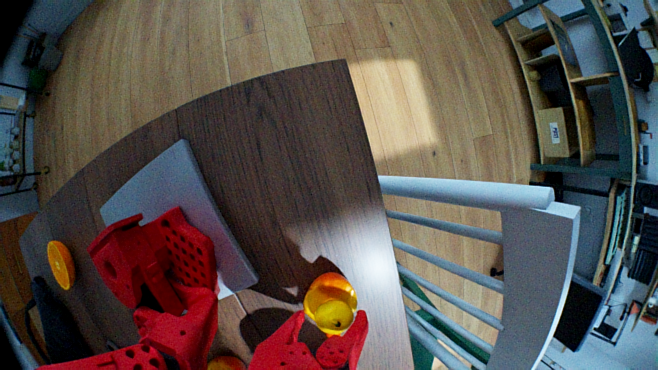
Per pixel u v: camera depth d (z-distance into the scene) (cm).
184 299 13.1
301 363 9.8
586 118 70.8
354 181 19.4
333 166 18.8
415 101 97.6
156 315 9.2
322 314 16.3
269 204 18.0
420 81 96.9
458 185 20.6
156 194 14.2
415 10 90.9
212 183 16.6
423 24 93.1
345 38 85.9
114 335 14.1
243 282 17.0
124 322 14.7
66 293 10.6
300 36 81.3
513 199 14.3
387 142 97.1
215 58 73.9
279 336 13.9
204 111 15.5
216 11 68.6
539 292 13.0
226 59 75.4
